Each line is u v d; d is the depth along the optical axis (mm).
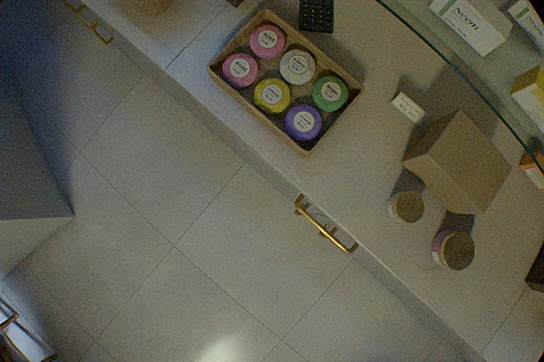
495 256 695
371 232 698
